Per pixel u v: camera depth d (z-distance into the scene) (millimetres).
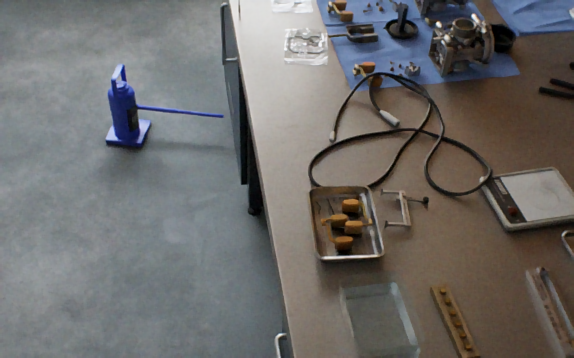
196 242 2334
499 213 1207
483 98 1448
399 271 1133
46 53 3034
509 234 1194
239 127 2211
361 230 1175
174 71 2977
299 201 1234
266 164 1296
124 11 3279
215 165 2590
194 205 2449
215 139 2689
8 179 2513
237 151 2398
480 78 1495
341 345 1036
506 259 1157
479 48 1465
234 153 2638
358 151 1327
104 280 2220
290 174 1280
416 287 1112
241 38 1575
